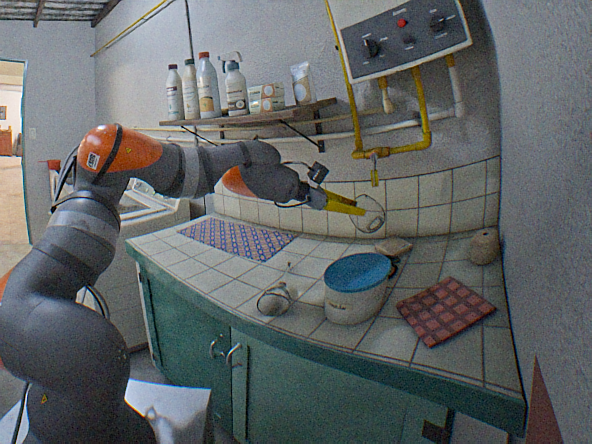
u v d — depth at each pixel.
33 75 2.609
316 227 0.655
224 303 0.390
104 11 2.811
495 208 0.189
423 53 0.422
